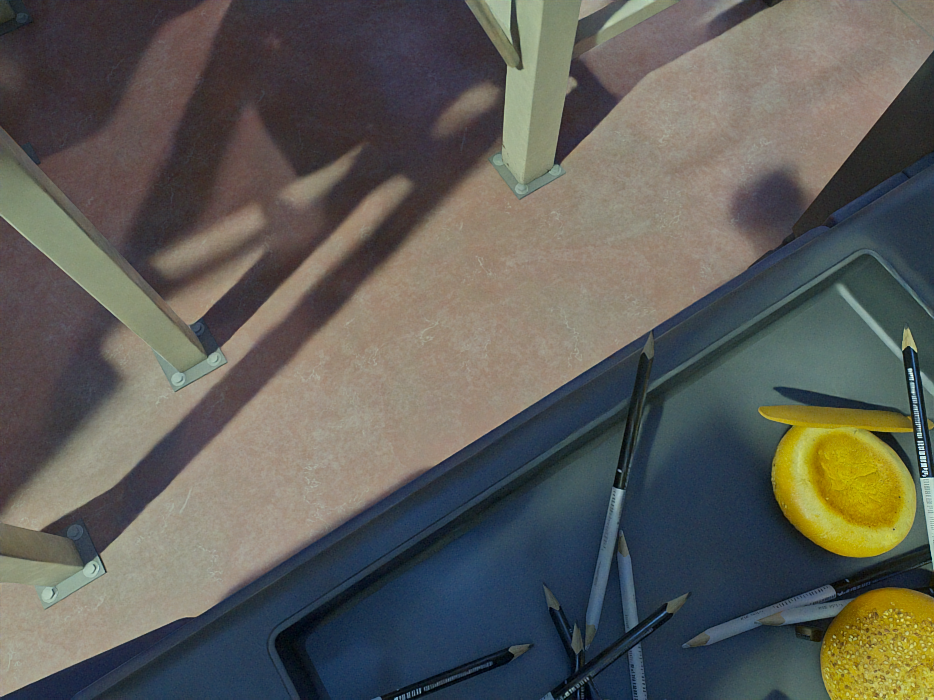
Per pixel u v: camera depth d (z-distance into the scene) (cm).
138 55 172.0
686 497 43.5
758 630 41.0
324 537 50.6
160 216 157.3
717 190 158.6
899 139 63.0
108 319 149.2
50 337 147.9
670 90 167.7
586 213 156.9
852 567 42.1
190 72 170.3
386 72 170.0
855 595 41.6
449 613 41.4
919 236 49.8
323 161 161.8
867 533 39.2
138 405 142.9
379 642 40.9
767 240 154.4
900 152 63.6
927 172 52.0
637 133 163.8
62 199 96.8
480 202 158.0
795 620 39.9
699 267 152.4
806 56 170.7
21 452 139.9
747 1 176.4
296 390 143.7
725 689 40.0
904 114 61.4
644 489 43.7
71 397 143.6
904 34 172.5
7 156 83.8
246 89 168.6
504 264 152.9
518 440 45.3
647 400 44.3
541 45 121.0
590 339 147.0
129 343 147.4
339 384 144.1
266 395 143.4
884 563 42.2
